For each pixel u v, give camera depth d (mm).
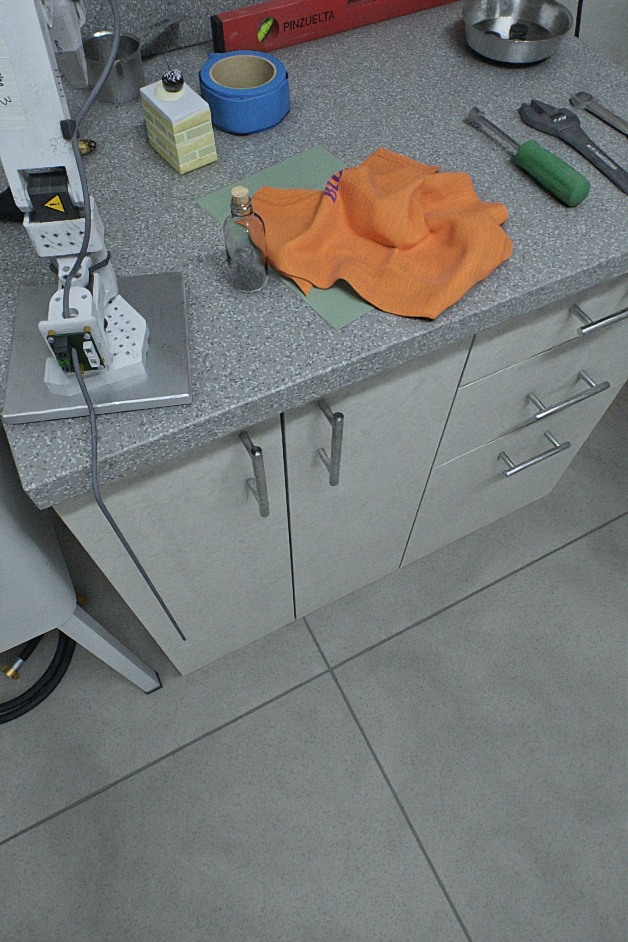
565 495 1544
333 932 1086
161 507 685
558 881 1126
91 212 488
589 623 1375
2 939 1079
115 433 530
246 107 731
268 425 657
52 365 531
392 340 587
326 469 799
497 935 1084
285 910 1102
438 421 844
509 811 1184
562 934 1085
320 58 860
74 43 559
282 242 624
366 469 856
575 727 1262
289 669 1321
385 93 814
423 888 1119
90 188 706
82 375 525
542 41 805
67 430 531
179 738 1249
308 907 1104
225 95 727
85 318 471
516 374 843
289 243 617
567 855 1147
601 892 1117
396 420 784
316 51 871
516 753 1237
